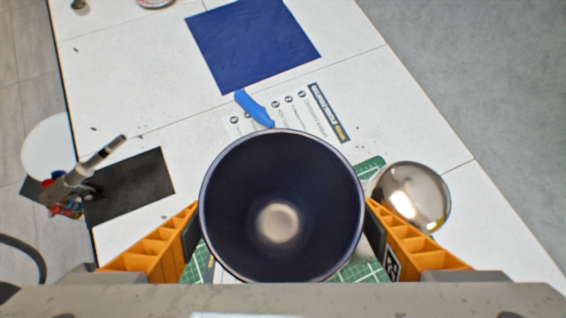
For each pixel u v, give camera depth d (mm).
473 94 430
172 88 529
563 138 338
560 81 318
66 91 532
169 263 101
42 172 829
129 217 437
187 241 115
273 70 544
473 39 395
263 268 166
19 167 1291
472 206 446
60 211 425
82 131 494
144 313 54
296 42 571
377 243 116
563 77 314
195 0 617
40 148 854
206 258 412
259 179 194
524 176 404
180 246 112
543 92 339
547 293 57
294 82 535
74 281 78
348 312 53
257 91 528
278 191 214
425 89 520
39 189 826
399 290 59
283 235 209
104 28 586
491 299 56
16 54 1540
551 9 301
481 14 371
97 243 422
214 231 134
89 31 581
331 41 574
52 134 871
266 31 582
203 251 416
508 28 347
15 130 1363
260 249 200
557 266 411
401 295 57
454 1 400
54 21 591
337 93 526
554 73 321
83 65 548
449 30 425
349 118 506
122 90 526
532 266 413
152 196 442
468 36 400
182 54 559
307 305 55
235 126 498
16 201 1231
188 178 462
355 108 514
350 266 409
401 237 113
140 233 428
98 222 426
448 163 474
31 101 1426
